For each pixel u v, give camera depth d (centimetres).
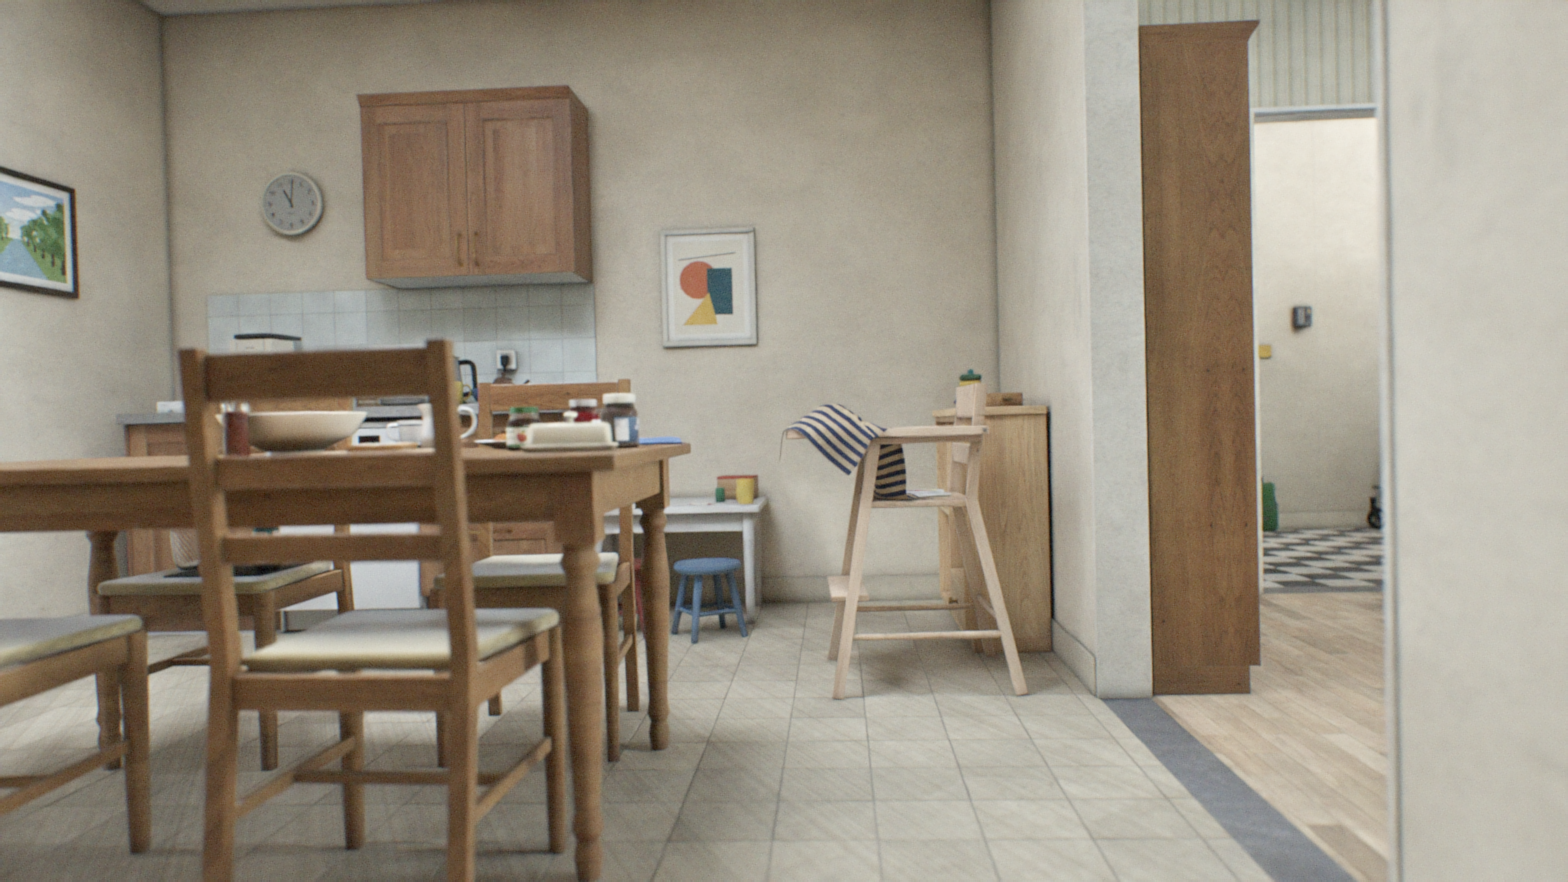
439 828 206.4
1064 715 272.7
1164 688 289.7
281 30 464.4
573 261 425.6
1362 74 439.9
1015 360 408.7
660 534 251.8
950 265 450.4
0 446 370.9
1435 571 124.2
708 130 455.0
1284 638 357.5
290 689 157.9
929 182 450.3
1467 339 116.8
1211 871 178.0
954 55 448.8
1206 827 196.8
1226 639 288.6
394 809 217.5
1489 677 114.4
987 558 296.6
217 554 156.1
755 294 453.3
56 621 195.3
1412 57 126.3
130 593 245.5
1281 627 375.7
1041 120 347.0
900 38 449.9
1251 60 442.2
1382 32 132.1
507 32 459.0
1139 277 285.3
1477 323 114.9
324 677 157.3
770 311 454.8
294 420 207.9
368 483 153.3
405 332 462.9
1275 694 287.4
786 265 454.1
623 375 458.7
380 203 429.7
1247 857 183.1
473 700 154.6
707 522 409.7
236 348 428.8
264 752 244.5
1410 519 129.4
